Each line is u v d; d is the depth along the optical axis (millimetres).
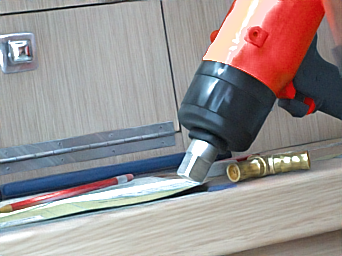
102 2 1064
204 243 559
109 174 1023
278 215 577
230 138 821
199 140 835
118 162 1066
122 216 541
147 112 1079
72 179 1008
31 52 1010
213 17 1114
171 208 552
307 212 585
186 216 555
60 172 1041
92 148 1055
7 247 516
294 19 838
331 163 858
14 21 1025
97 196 804
